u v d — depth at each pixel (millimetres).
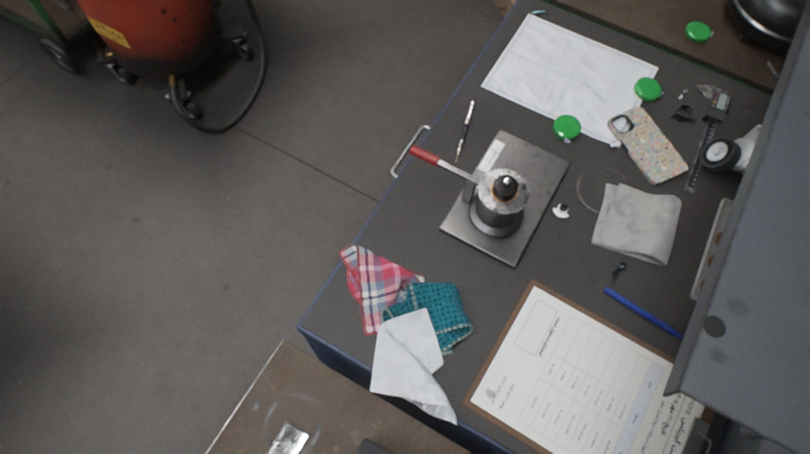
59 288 1788
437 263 893
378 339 828
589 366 823
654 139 982
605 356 829
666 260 886
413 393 789
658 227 898
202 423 1621
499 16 2296
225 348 1713
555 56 1073
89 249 1846
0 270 1812
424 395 791
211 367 1689
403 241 908
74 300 1772
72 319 1746
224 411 1636
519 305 862
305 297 1784
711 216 933
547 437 781
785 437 371
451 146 986
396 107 2099
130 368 1685
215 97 2110
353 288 871
